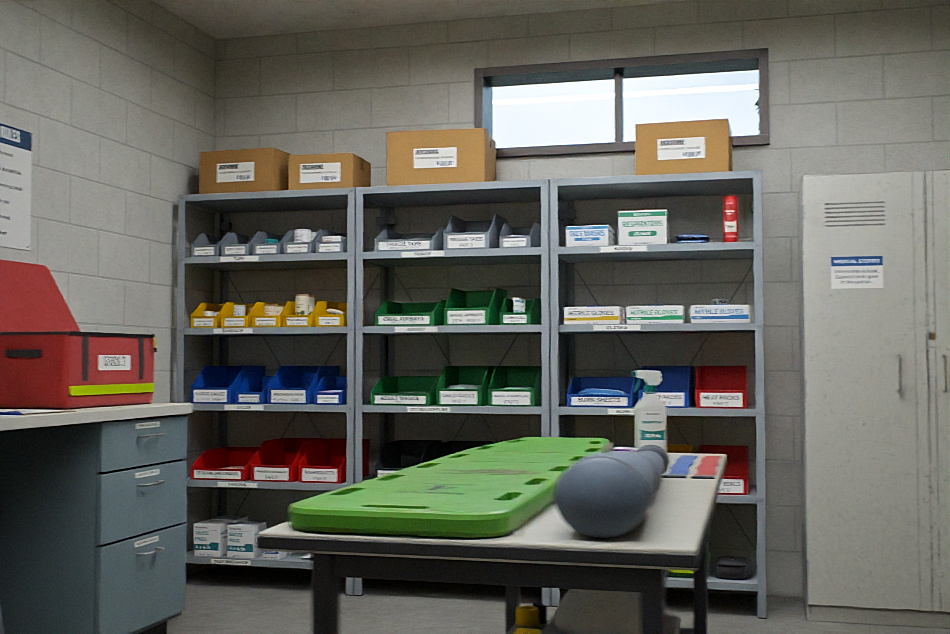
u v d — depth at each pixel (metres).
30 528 3.640
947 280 4.311
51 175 4.332
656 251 4.624
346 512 1.870
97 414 3.529
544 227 4.744
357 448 4.917
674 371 4.965
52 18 4.350
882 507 4.337
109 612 3.616
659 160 4.705
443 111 5.355
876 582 4.331
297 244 5.047
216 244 5.422
